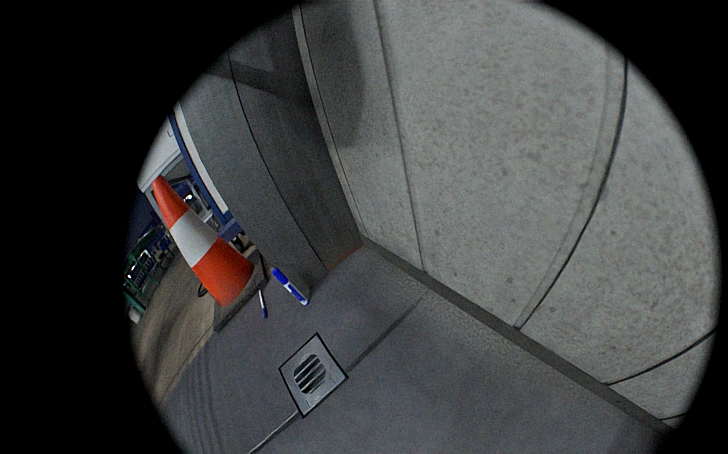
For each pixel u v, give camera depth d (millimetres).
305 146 259
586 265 121
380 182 256
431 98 116
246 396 239
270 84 133
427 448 195
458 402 237
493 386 244
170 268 1144
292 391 258
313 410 237
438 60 82
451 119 122
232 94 95
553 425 179
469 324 320
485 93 88
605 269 107
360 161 252
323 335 336
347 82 143
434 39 66
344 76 137
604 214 87
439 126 134
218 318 365
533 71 55
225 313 375
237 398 231
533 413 202
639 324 94
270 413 223
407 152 187
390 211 293
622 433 115
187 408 162
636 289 88
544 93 63
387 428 219
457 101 106
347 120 199
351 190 341
